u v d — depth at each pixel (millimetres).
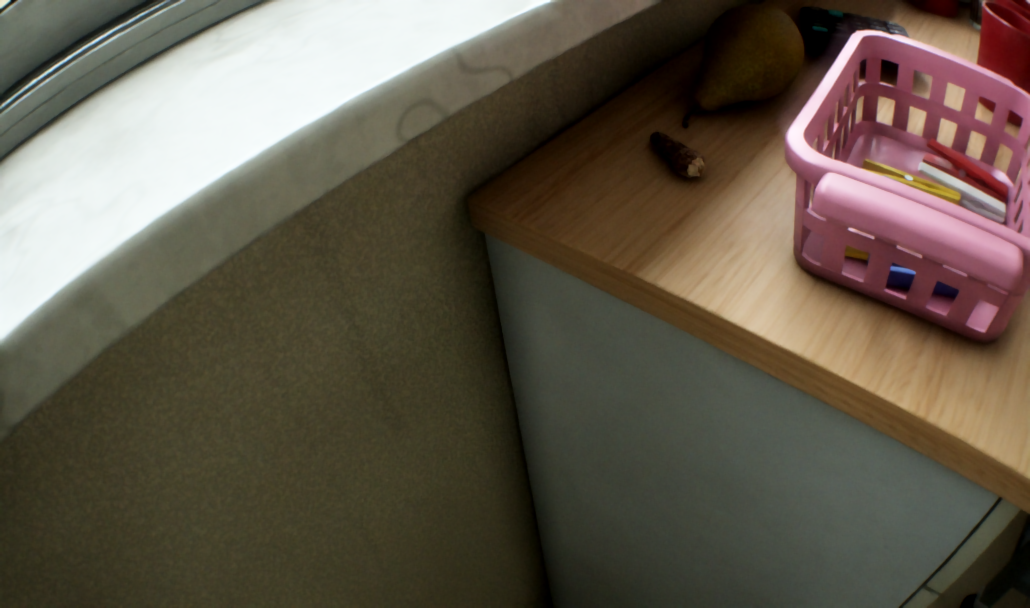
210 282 314
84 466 288
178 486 344
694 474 455
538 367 521
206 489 362
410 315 444
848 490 347
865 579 381
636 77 534
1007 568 695
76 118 262
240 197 200
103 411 288
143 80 278
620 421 483
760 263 355
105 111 259
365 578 536
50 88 262
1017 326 294
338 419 430
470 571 689
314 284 369
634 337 410
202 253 197
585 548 699
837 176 278
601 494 583
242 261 325
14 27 251
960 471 263
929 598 343
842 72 355
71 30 286
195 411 336
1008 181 371
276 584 447
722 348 343
